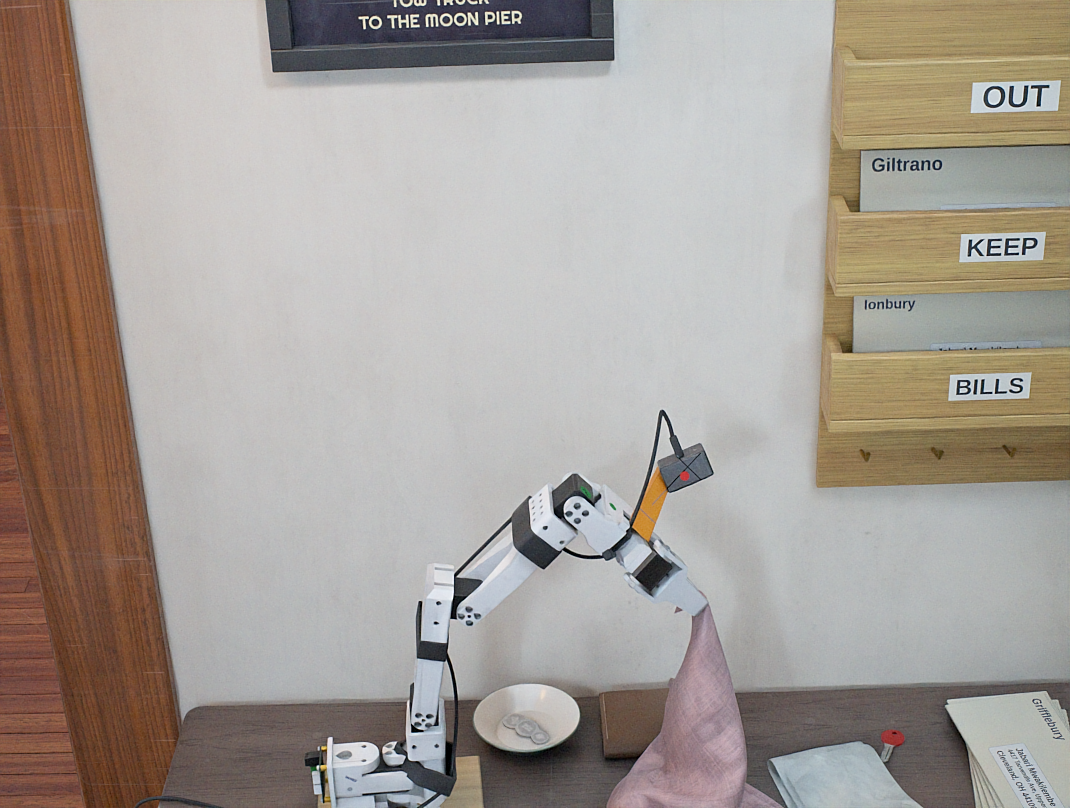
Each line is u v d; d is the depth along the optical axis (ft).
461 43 4.851
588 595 5.741
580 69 4.935
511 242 5.176
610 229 5.155
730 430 5.458
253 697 5.940
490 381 5.386
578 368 5.364
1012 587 5.716
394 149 5.047
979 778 5.338
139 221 5.153
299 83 4.959
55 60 4.868
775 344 5.322
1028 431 5.411
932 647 5.827
